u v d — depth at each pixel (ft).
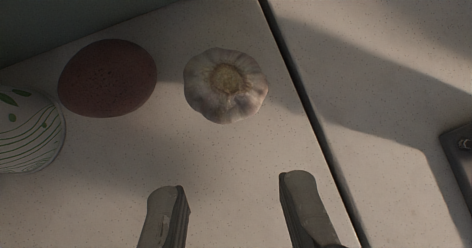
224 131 0.808
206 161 0.802
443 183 0.818
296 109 0.817
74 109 0.669
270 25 0.907
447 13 0.844
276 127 0.813
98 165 0.793
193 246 0.790
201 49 0.818
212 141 0.806
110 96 0.634
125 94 0.646
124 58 0.631
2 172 0.709
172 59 0.814
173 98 0.809
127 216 0.789
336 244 0.259
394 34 0.836
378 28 0.835
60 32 0.741
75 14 0.695
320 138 0.870
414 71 0.832
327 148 0.841
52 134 0.749
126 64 0.631
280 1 0.831
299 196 0.312
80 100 0.639
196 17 0.822
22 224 0.780
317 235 0.269
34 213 0.782
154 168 0.797
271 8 0.833
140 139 0.800
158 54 0.813
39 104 0.729
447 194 0.817
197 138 0.805
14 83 0.798
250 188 0.802
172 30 0.818
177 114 0.807
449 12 0.844
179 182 0.798
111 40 0.653
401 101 0.827
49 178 0.788
